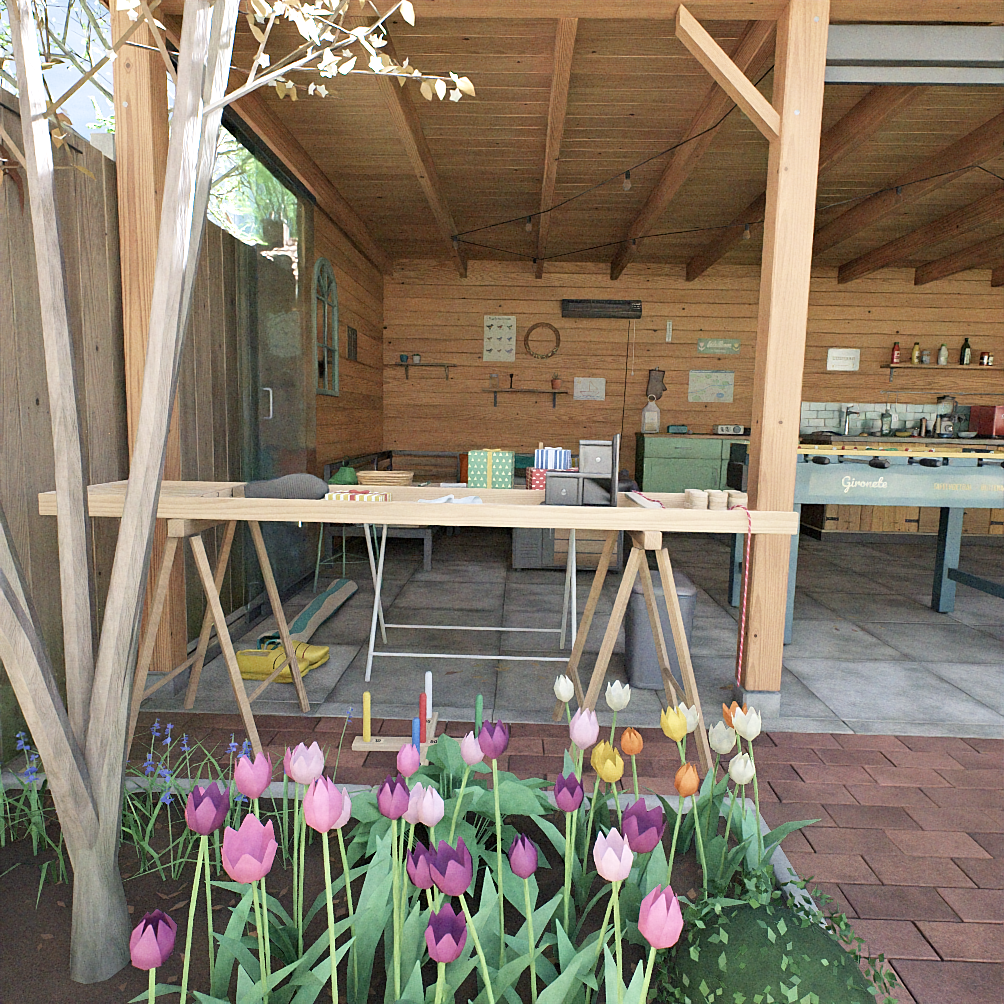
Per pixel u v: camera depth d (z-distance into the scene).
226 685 2.480
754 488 2.266
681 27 2.101
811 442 6.060
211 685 2.477
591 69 2.802
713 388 6.309
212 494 1.893
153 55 2.147
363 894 1.170
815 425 6.314
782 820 1.713
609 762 1.175
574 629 2.593
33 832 1.477
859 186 4.097
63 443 1.126
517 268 6.229
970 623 3.484
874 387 6.272
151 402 1.058
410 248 5.853
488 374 6.348
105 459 2.228
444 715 2.272
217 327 3.016
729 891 1.410
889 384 6.265
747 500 2.126
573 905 1.181
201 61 1.019
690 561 4.885
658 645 2.181
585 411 6.366
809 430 6.321
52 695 1.040
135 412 2.249
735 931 0.927
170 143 1.018
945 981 1.225
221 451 3.087
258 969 1.059
